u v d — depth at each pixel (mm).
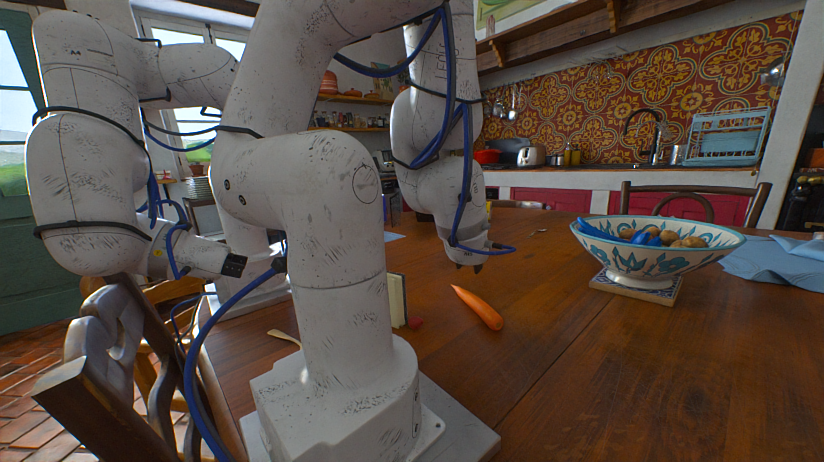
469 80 331
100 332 368
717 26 1848
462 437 284
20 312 2124
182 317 977
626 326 466
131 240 329
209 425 247
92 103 328
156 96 415
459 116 332
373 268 226
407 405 250
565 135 2674
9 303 2089
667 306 515
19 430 1292
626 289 554
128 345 429
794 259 664
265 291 630
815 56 1288
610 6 1666
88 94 325
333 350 228
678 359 389
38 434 1267
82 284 723
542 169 2382
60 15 313
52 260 2178
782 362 373
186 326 2065
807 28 1287
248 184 219
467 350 434
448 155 3364
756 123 1831
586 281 629
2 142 1944
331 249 203
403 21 271
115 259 319
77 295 2291
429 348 444
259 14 277
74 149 293
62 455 1162
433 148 332
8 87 1919
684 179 1700
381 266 236
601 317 495
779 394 328
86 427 256
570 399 339
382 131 3751
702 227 570
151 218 380
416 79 339
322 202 192
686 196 1084
